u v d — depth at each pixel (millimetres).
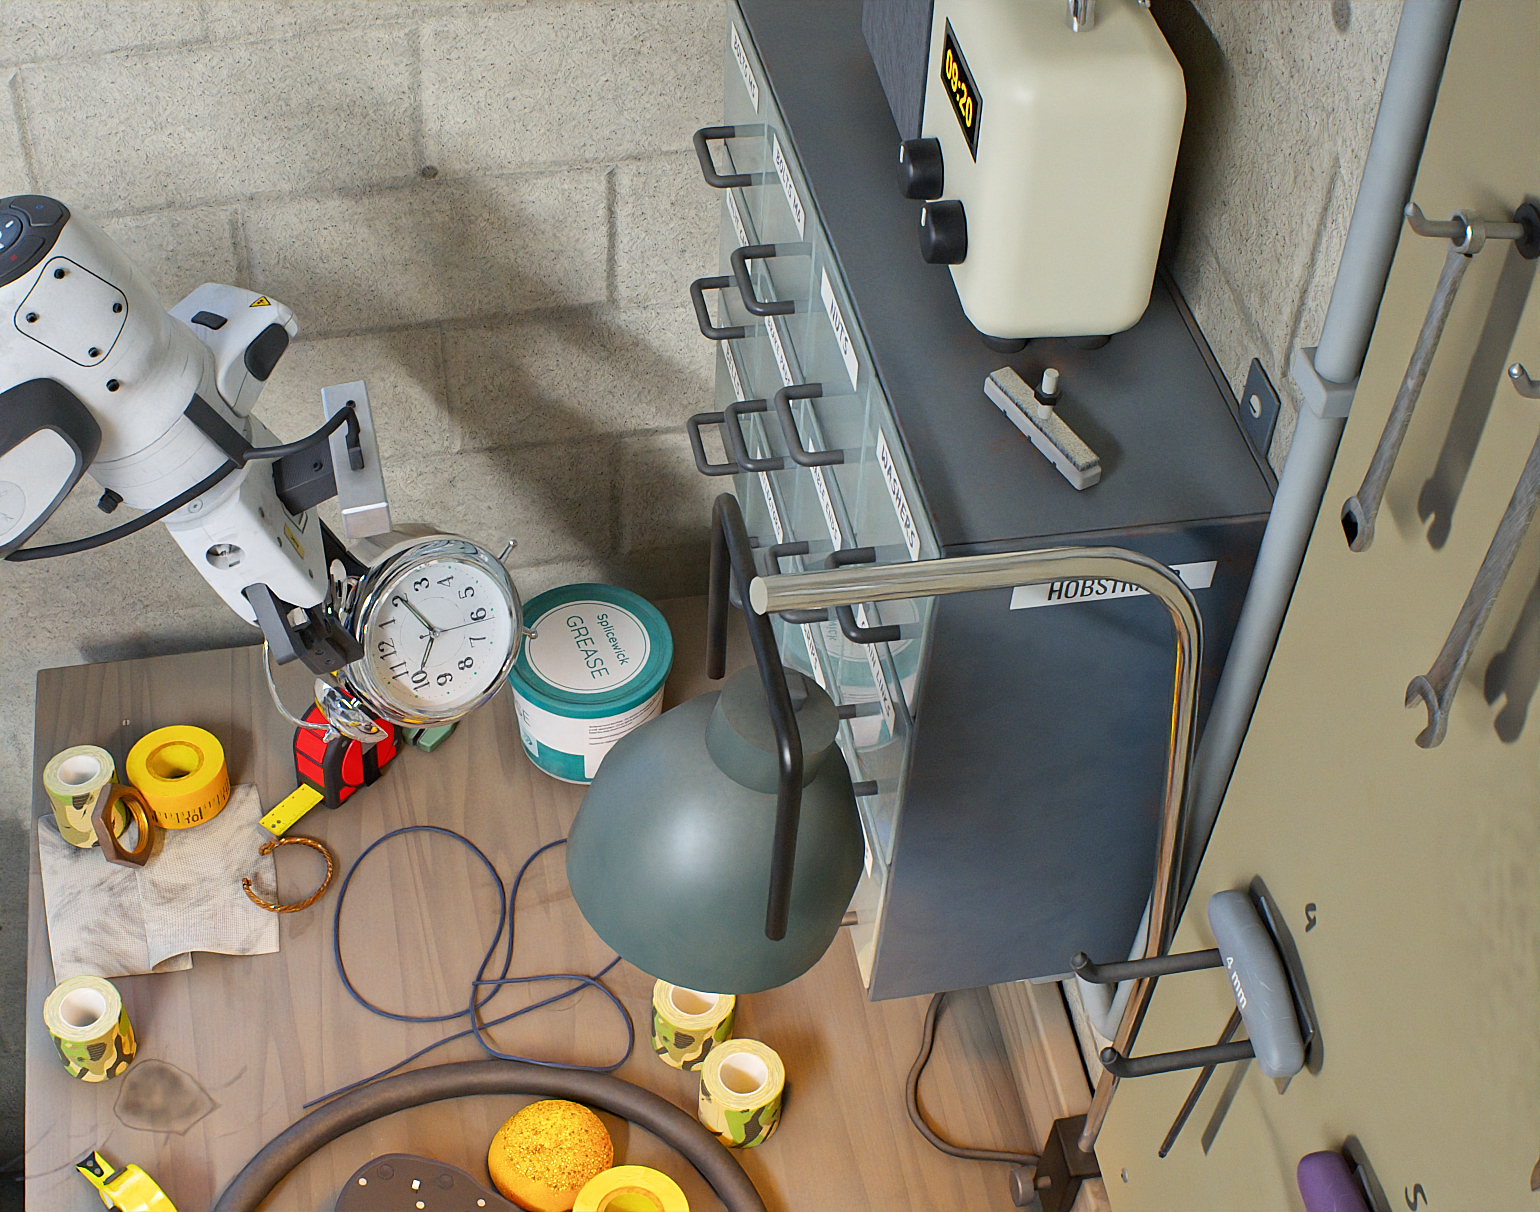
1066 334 891
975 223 858
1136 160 818
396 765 1487
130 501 1067
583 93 1326
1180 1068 815
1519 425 591
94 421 994
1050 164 818
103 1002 1302
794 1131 1287
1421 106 656
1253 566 864
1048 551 750
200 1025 1345
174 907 1405
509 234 1404
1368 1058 747
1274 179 818
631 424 1549
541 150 1356
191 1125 1295
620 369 1507
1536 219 559
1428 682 612
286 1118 1299
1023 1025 1271
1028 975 1085
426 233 1394
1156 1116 1006
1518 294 580
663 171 1381
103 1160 1267
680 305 1470
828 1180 1264
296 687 1536
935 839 979
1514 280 581
